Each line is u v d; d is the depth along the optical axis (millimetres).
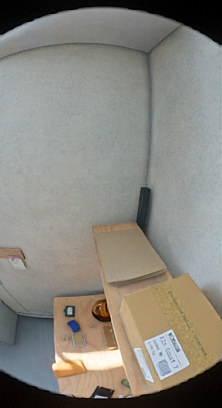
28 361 625
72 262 896
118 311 312
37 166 588
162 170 565
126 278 394
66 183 653
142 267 433
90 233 808
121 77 458
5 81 344
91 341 647
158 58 338
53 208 696
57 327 733
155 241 663
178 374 59
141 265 442
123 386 253
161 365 90
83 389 226
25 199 644
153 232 684
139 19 133
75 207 717
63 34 232
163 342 137
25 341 914
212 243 304
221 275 246
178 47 200
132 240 570
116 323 275
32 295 1052
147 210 745
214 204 301
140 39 274
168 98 404
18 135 501
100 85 468
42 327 1210
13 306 1169
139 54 387
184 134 384
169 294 241
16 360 566
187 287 248
